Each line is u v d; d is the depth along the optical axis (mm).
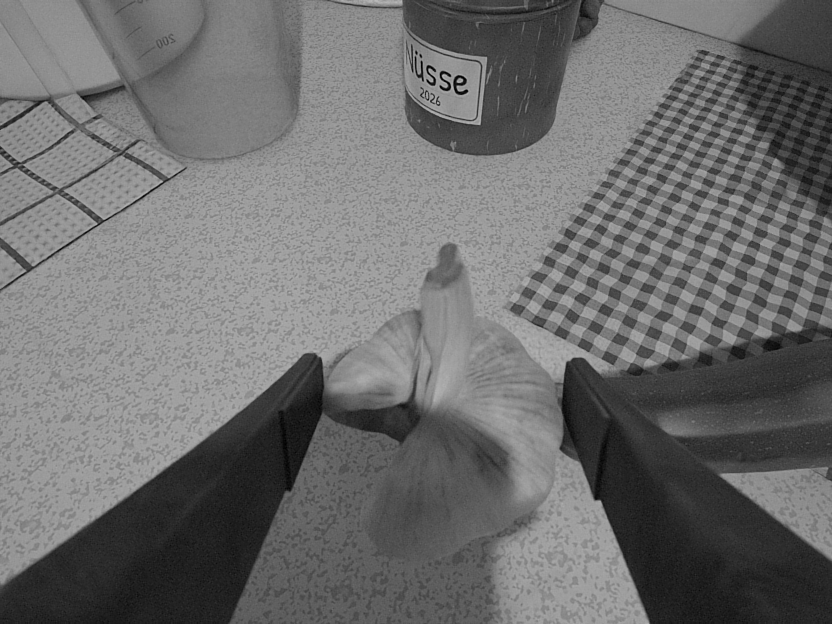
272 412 93
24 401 223
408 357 113
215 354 236
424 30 268
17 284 260
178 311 250
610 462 90
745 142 317
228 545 72
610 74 363
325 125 332
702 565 58
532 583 181
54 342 240
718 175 299
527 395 108
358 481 202
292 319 246
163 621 55
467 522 102
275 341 239
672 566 65
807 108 336
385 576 183
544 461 109
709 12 379
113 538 58
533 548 187
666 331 237
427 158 312
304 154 316
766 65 368
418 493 99
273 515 92
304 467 205
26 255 269
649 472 75
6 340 241
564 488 199
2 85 327
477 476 101
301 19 413
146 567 55
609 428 91
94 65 328
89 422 217
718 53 377
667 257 264
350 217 285
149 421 217
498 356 113
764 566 54
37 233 277
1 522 194
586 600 177
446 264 86
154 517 62
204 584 65
